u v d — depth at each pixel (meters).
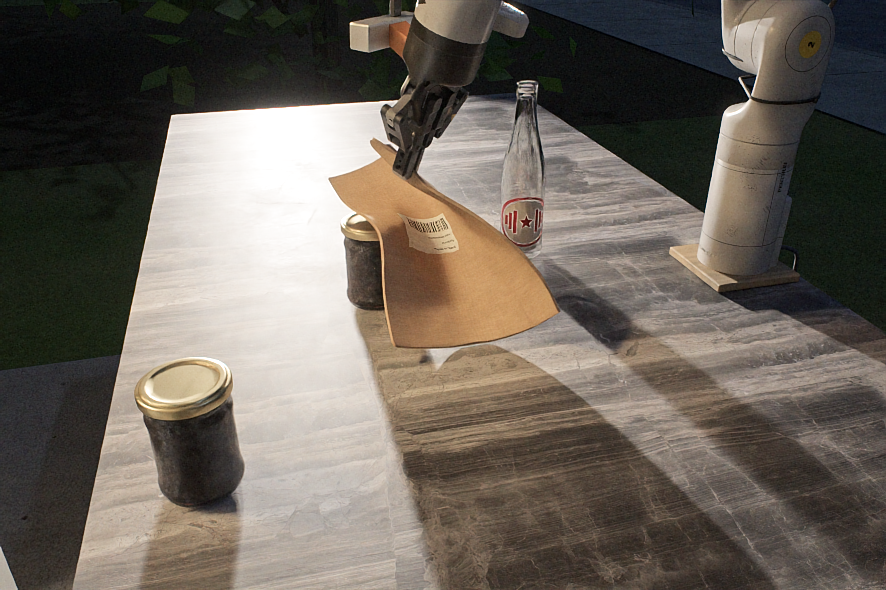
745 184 0.887
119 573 0.542
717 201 0.922
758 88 0.827
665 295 0.917
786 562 0.551
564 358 0.793
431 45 0.671
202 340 0.825
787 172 0.883
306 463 0.647
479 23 0.659
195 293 0.922
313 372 0.770
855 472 0.637
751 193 0.889
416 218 0.882
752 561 0.552
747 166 0.877
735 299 0.908
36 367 2.210
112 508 0.599
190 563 0.550
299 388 0.745
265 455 0.656
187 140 1.494
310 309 0.886
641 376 0.763
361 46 0.706
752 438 0.676
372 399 0.728
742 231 0.913
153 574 0.541
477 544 0.566
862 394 0.736
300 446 0.666
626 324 0.856
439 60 0.677
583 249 1.036
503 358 0.793
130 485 0.623
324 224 1.114
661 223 1.118
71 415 2.007
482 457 0.654
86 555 0.557
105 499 0.608
